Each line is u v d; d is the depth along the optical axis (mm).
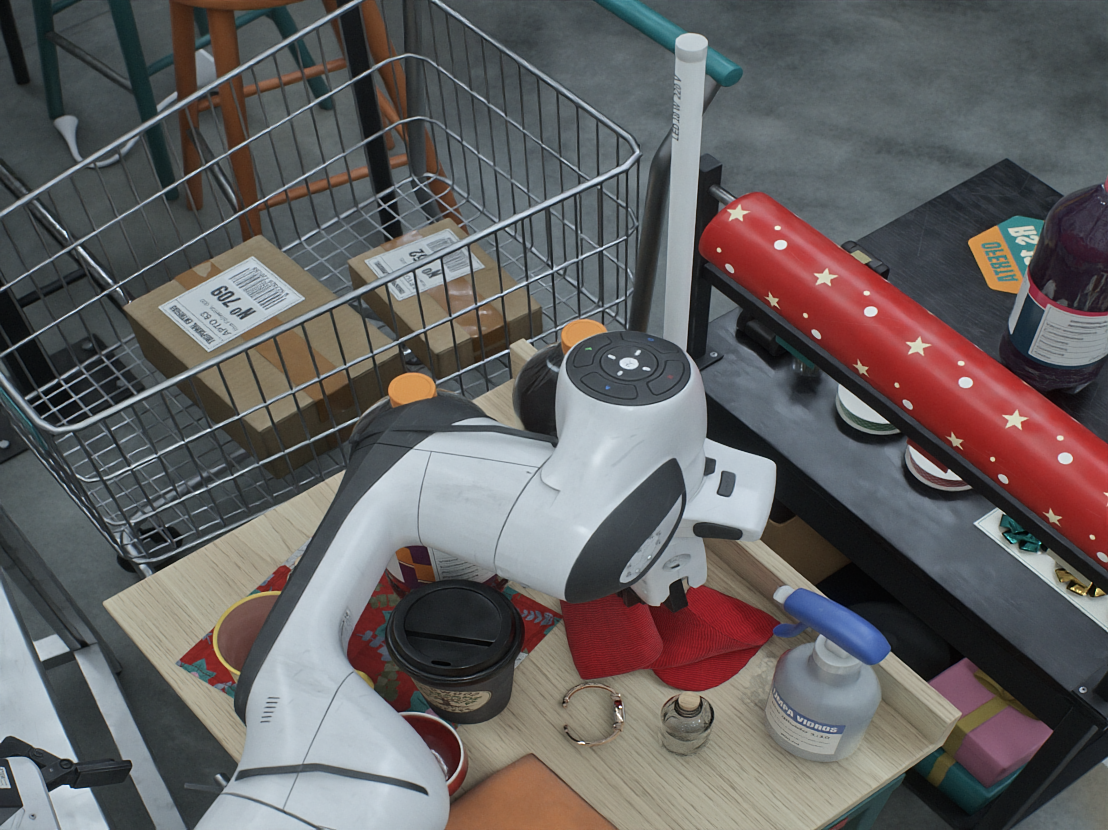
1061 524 1195
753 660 1316
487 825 1221
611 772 1260
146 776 2004
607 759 1267
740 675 1308
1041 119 2863
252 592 1366
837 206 2742
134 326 1875
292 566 1381
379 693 1303
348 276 2676
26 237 2756
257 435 1761
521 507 916
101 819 1351
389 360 1804
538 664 1320
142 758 2020
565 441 922
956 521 1514
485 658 1156
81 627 2072
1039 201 1760
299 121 2907
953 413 1233
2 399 1758
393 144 2852
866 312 1277
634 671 1313
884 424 1566
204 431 1626
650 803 1243
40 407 2499
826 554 2003
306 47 2792
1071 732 1475
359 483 939
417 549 1202
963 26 3023
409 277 1937
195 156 2635
